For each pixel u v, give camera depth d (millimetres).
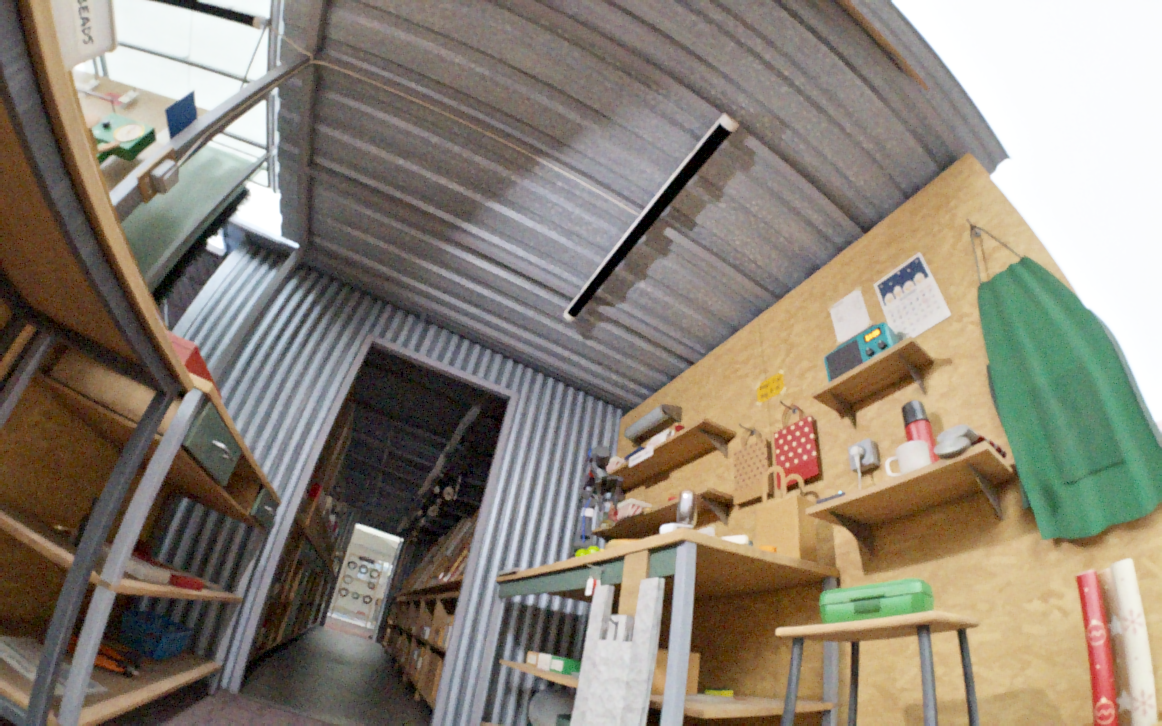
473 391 3243
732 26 1098
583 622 2262
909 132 1190
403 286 2395
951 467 765
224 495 1049
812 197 1482
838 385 1257
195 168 1489
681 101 1339
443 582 3008
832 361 1343
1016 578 681
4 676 343
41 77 169
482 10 1174
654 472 2269
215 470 909
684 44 1171
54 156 229
